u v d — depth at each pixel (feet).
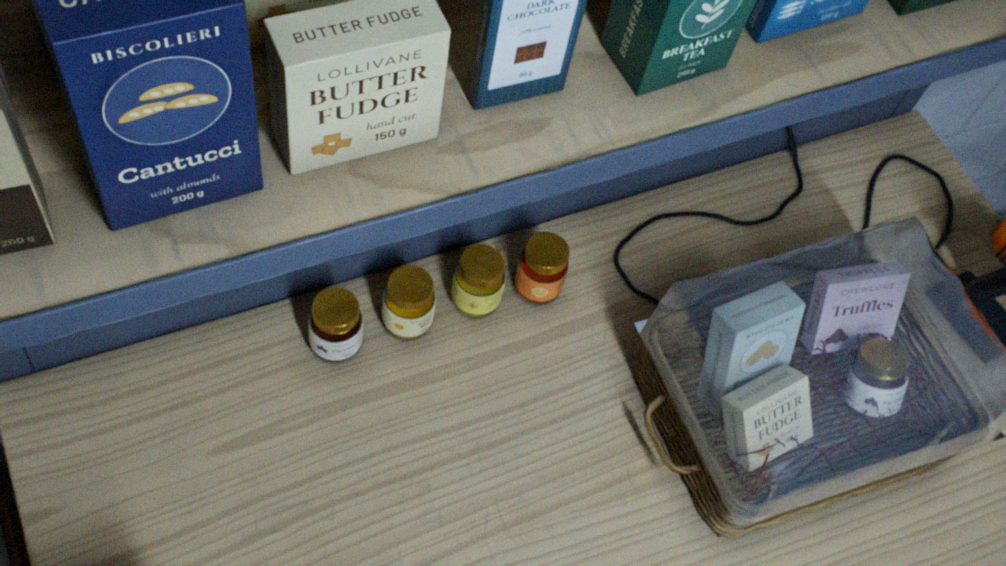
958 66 3.341
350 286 4.997
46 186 2.690
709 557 4.573
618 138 2.988
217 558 4.326
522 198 2.934
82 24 2.151
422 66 2.643
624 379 4.933
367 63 2.555
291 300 4.924
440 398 4.775
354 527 4.448
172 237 2.663
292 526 4.421
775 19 3.151
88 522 4.340
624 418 4.837
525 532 4.525
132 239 2.647
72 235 2.633
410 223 2.809
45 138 2.758
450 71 3.032
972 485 4.891
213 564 4.314
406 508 4.513
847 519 4.736
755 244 5.394
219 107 2.448
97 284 2.577
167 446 4.524
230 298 4.751
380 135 2.801
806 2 3.148
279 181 2.782
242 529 4.392
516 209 5.111
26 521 4.317
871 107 5.736
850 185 5.648
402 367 4.826
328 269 4.876
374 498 4.517
